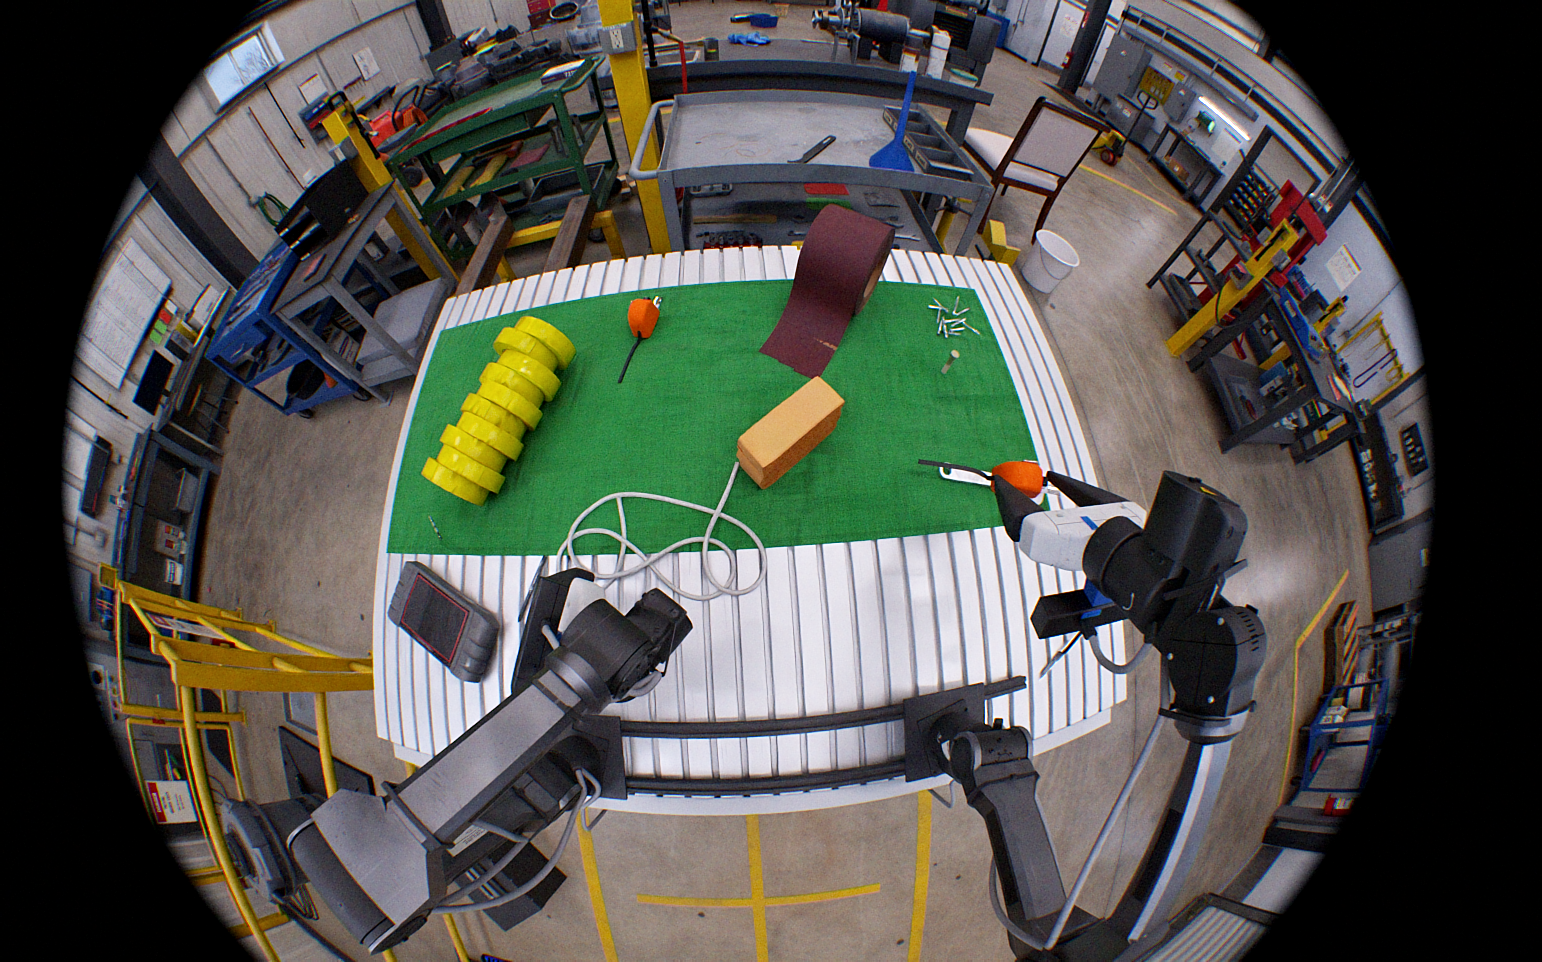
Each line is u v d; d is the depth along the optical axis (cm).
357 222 88.7
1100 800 93.6
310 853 6.8
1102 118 375.4
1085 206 217.6
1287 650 94.6
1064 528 26.9
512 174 131.1
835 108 97.3
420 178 238.2
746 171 76.2
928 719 47.5
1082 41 291.5
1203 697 11.1
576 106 271.4
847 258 58.6
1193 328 142.7
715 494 61.6
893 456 63.2
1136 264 195.9
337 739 101.7
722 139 87.6
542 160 141.3
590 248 184.1
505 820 25.0
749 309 73.2
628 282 76.7
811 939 84.5
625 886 93.2
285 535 134.0
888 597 56.3
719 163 82.4
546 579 36.3
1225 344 128.9
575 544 59.2
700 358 69.6
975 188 75.9
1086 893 75.6
